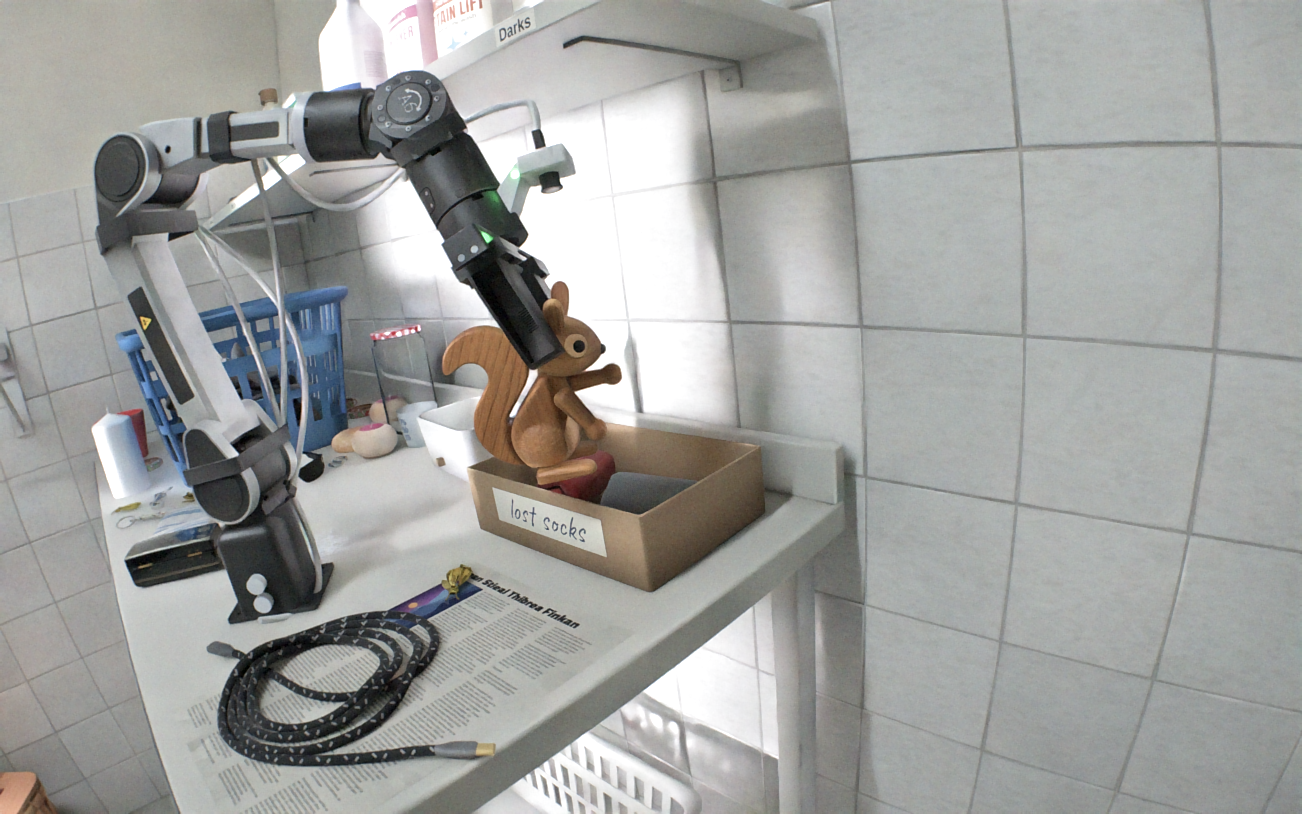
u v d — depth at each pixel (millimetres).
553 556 601
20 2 885
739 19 453
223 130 434
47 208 1045
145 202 448
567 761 978
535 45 463
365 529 705
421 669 443
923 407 587
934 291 547
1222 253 381
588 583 553
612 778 906
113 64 1087
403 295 1191
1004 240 492
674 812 1113
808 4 534
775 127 598
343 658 466
